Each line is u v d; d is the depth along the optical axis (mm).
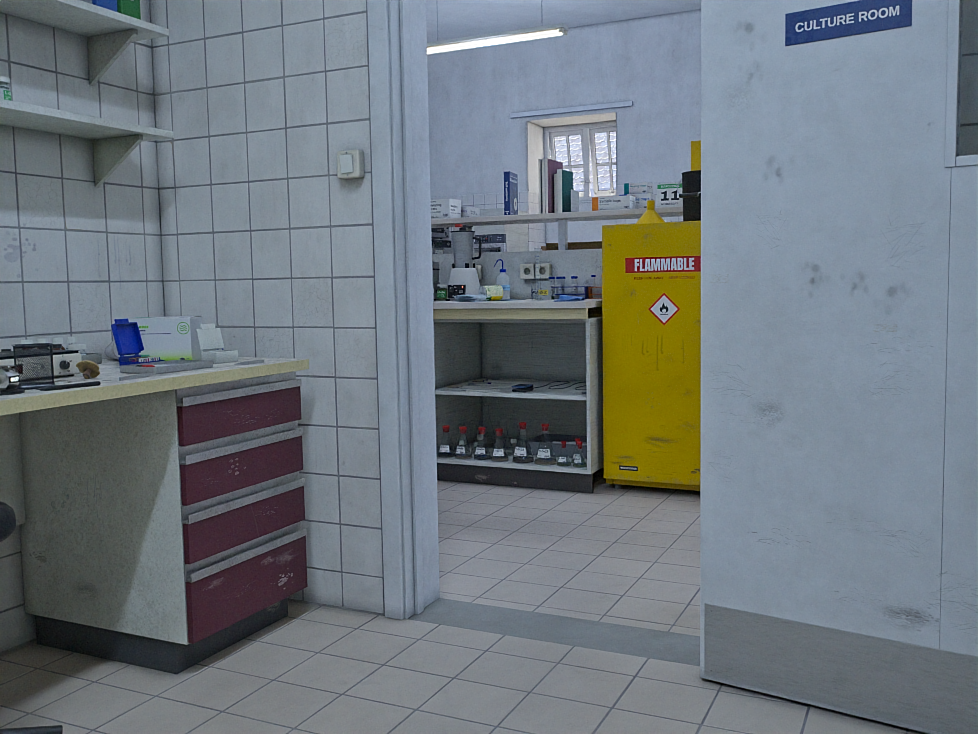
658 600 2862
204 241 2943
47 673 2393
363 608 2801
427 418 2822
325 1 2675
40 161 2606
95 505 2431
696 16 9649
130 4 2608
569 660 2417
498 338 5109
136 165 2921
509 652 2477
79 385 1993
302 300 2800
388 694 2236
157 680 2339
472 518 3896
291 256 2804
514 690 2245
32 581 2563
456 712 2135
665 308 4153
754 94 2085
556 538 3570
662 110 9884
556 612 2770
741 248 2131
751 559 2177
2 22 2491
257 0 2777
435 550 2885
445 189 11073
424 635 2610
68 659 2481
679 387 4157
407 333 2703
